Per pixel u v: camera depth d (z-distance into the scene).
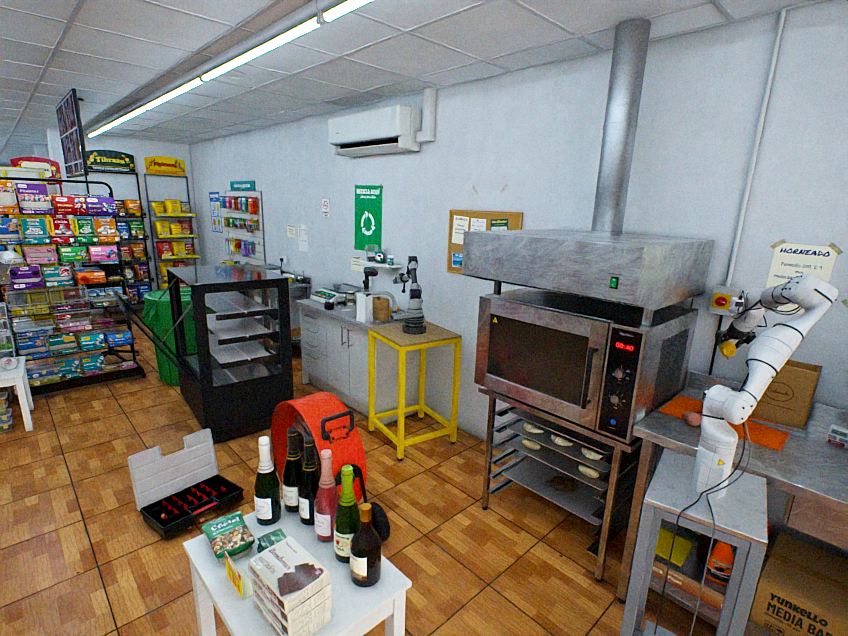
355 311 3.899
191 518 2.435
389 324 3.459
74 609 1.971
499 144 2.983
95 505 2.634
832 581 1.745
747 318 1.714
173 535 2.370
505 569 2.267
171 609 1.986
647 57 2.268
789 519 1.545
